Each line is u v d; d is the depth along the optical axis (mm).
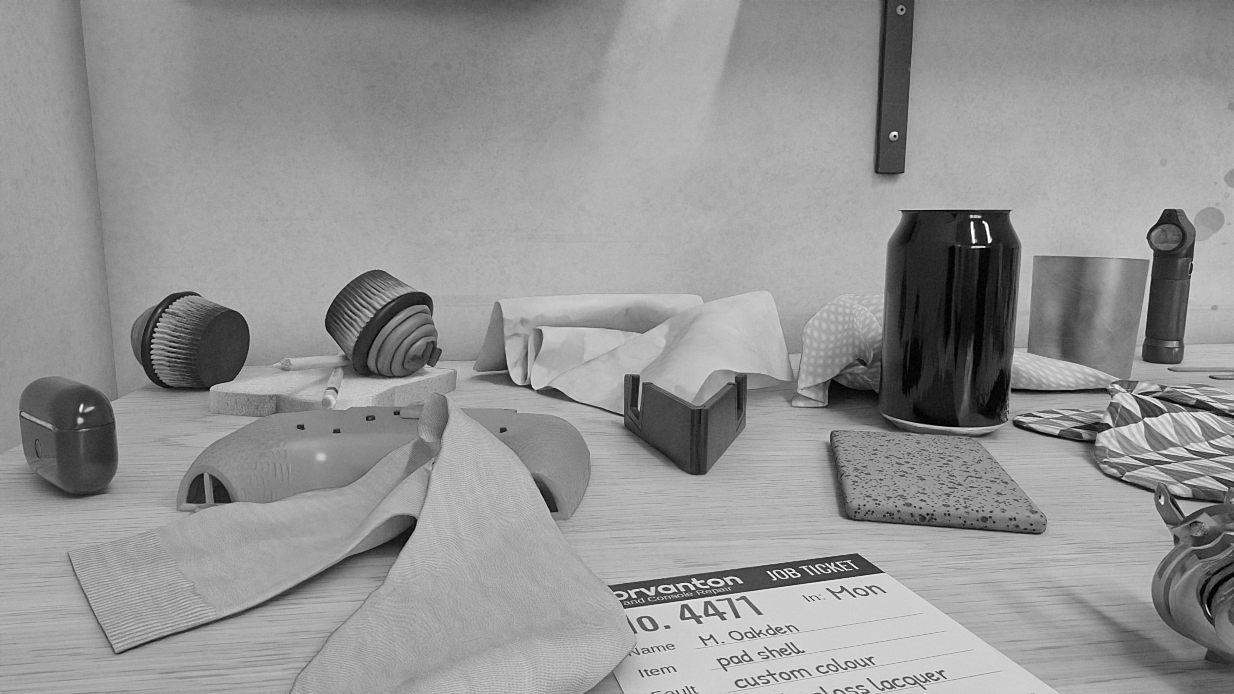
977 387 404
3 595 242
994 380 406
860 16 656
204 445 402
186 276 610
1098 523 301
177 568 255
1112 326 549
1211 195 727
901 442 381
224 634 219
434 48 612
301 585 248
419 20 607
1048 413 456
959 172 689
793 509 314
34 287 509
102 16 576
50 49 533
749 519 304
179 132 595
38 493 331
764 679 197
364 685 190
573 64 629
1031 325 589
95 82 582
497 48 619
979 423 407
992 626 224
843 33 656
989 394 406
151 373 515
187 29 585
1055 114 694
